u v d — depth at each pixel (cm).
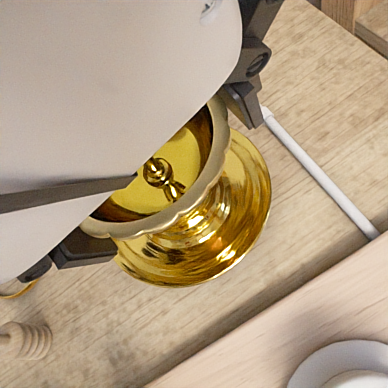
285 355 15.0
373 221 17.6
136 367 18.4
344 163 19.2
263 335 15.6
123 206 16.6
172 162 17.0
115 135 6.9
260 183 18.5
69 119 5.5
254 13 9.5
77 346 19.9
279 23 24.5
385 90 20.1
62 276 22.0
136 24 5.0
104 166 7.7
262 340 15.5
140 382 18.0
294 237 18.5
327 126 20.4
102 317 20.1
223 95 13.6
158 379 16.3
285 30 24.1
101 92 5.6
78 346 19.9
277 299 17.6
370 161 18.8
